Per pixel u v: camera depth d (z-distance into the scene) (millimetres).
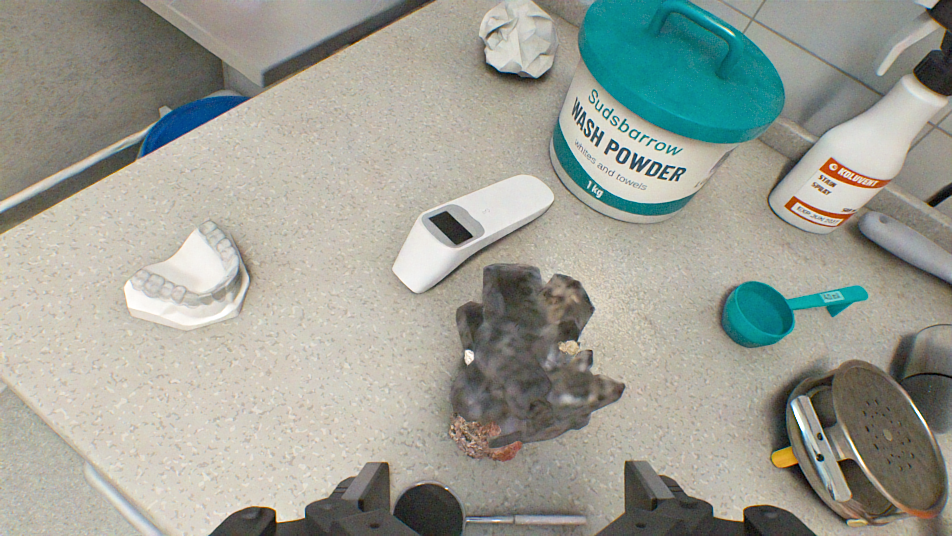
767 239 539
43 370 327
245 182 434
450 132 517
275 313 381
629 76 412
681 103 408
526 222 450
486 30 541
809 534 137
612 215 500
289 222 423
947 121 563
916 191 614
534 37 537
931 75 437
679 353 441
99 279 365
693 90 421
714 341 455
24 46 850
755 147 618
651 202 481
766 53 618
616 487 369
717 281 493
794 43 598
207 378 347
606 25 444
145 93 1076
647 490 169
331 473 334
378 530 131
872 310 519
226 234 389
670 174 453
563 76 606
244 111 474
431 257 388
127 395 330
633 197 478
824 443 363
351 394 363
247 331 369
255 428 337
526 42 538
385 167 476
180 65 1103
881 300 529
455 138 515
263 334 371
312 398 355
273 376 357
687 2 425
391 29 582
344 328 387
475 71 576
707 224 530
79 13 887
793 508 390
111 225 388
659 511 152
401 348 388
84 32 911
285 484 324
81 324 347
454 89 552
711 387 430
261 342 367
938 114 564
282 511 316
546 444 375
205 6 536
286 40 535
